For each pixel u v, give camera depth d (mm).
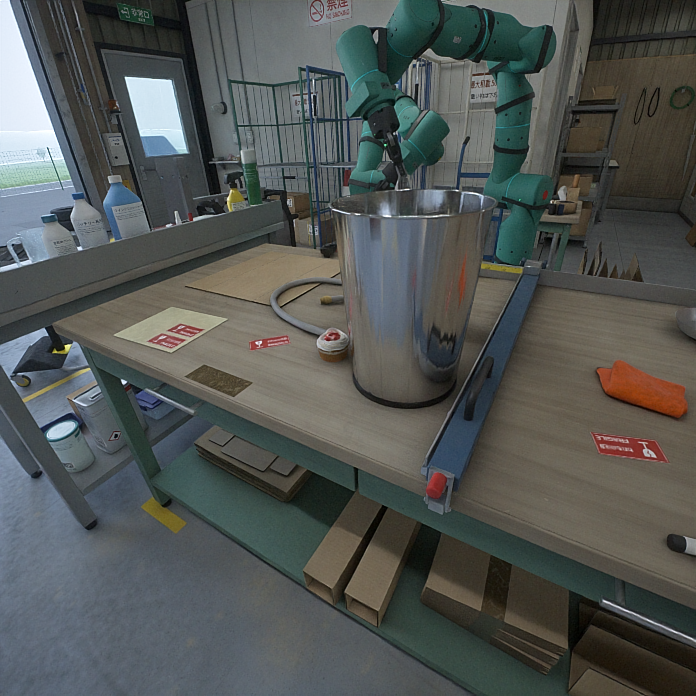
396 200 638
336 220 507
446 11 811
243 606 1066
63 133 3071
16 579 1145
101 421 1318
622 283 947
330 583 864
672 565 366
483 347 699
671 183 5431
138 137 3613
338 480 638
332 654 954
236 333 869
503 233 1257
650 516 416
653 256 3735
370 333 551
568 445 519
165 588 1116
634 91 5175
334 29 3061
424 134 1177
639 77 5077
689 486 447
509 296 905
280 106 3652
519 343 773
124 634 1007
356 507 1043
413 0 776
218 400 668
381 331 536
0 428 1365
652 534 397
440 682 891
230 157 4130
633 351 726
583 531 406
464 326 562
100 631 1014
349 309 572
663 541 389
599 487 455
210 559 1194
